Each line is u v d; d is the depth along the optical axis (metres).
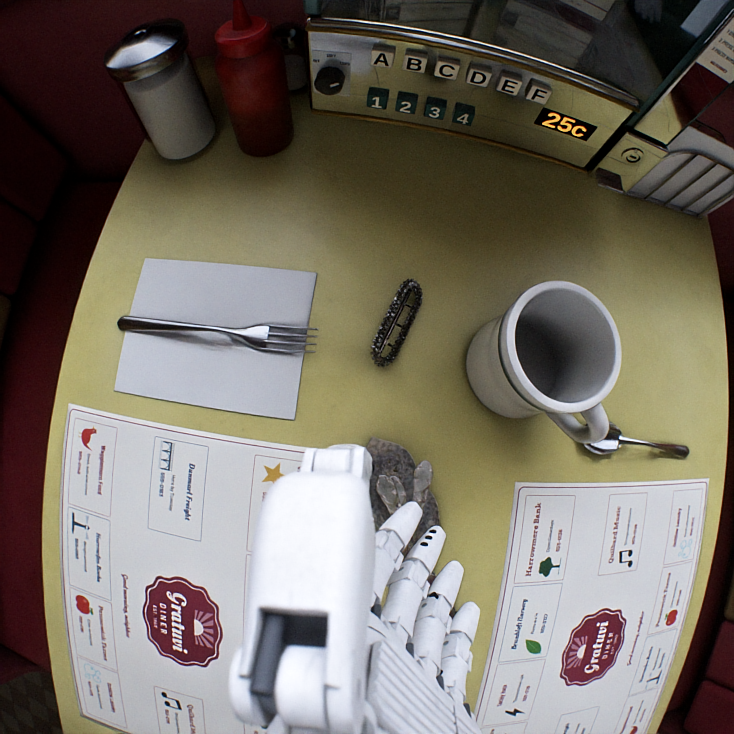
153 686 0.236
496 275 0.344
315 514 0.059
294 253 0.330
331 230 0.337
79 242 0.600
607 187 0.310
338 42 0.223
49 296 0.574
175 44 0.214
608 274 0.359
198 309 0.310
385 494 0.276
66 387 0.285
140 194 0.327
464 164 0.366
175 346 0.302
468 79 0.238
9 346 0.545
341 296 0.326
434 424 0.313
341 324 0.321
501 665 0.274
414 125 0.303
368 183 0.351
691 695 0.535
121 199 0.325
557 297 0.257
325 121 0.362
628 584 0.299
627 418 0.331
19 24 0.246
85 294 0.303
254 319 0.314
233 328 0.303
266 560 0.053
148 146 0.339
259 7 0.309
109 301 0.304
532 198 0.367
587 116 0.251
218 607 0.264
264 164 0.345
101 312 0.302
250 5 0.305
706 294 0.373
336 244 0.335
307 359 0.313
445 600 0.155
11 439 0.513
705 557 0.311
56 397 0.282
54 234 0.598
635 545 0.307
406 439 0.309
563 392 0.280
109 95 0.423
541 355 0.322
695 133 0.265
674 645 0.287
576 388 0.266
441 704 0.074
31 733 0.635
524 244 0.354
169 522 0.275
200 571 0.269
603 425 0.241
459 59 0.227
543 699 0.268
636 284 0.361
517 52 0.214
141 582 0.260
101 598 0.250
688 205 0.377
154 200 0.328
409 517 0.172
